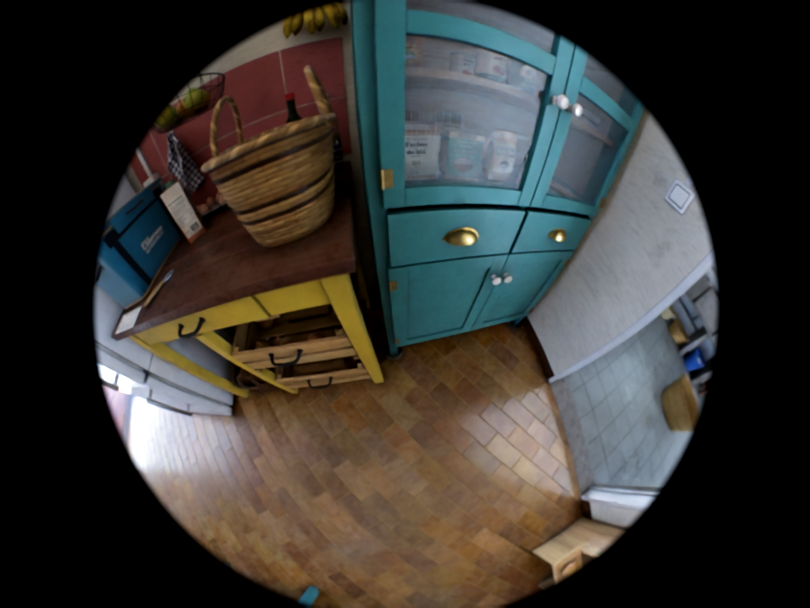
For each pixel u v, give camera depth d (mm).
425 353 1144
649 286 366
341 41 229
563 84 156
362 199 789
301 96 360
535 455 783
